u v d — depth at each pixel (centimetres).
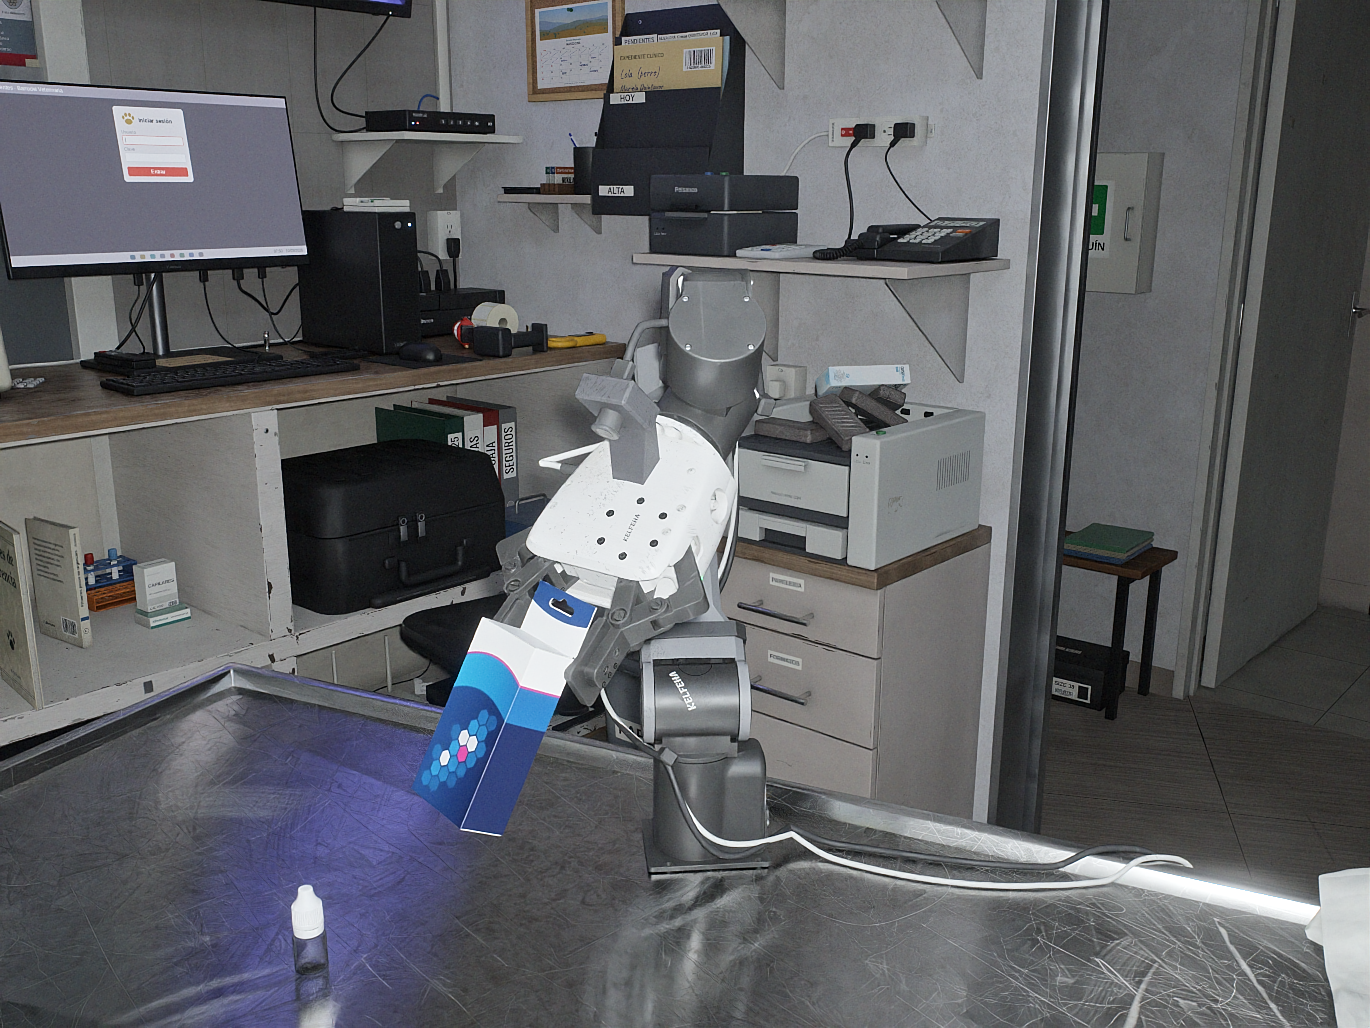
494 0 296.7
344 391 234.2
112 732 120.8
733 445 80.3
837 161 244.8
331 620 243.4
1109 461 358.7
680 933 89.7
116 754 117.6
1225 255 327.8
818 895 94.6
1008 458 233.3
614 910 92.5
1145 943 88.9
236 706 128.4
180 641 231.9
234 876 97.0
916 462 214.4
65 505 256.1
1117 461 357.2
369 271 261.9
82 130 233.6
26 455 248.7
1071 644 366.7
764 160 255.8
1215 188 326.3
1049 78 214.8
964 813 250.1
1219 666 364.1
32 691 201.2
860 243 217.1
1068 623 376.5
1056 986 84.0
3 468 245.8
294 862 99.0
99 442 259.0
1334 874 90.7
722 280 76.7
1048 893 95.1
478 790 67.2
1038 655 251.8
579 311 298.1
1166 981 84.6
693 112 255.9
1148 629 356.1
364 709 126.8
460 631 238.8
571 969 85.6
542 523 76.2
